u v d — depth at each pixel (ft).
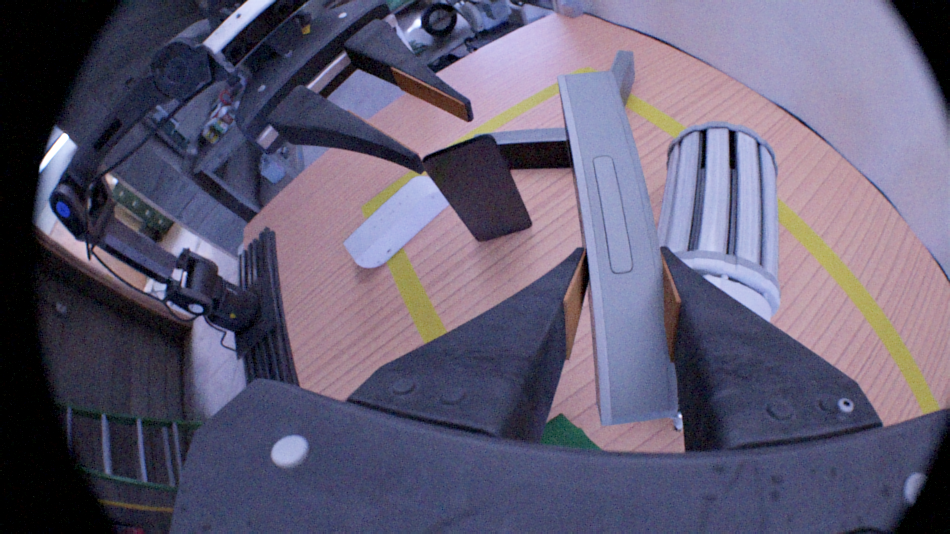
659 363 0.352
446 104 0.568
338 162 2.262
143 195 4.328
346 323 1.583
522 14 5.753
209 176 5.743
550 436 1.061
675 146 1.093
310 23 0.582
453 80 2.278
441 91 0.542
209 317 1.480
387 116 2.328
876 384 0.715
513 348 0.232
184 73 0.541
